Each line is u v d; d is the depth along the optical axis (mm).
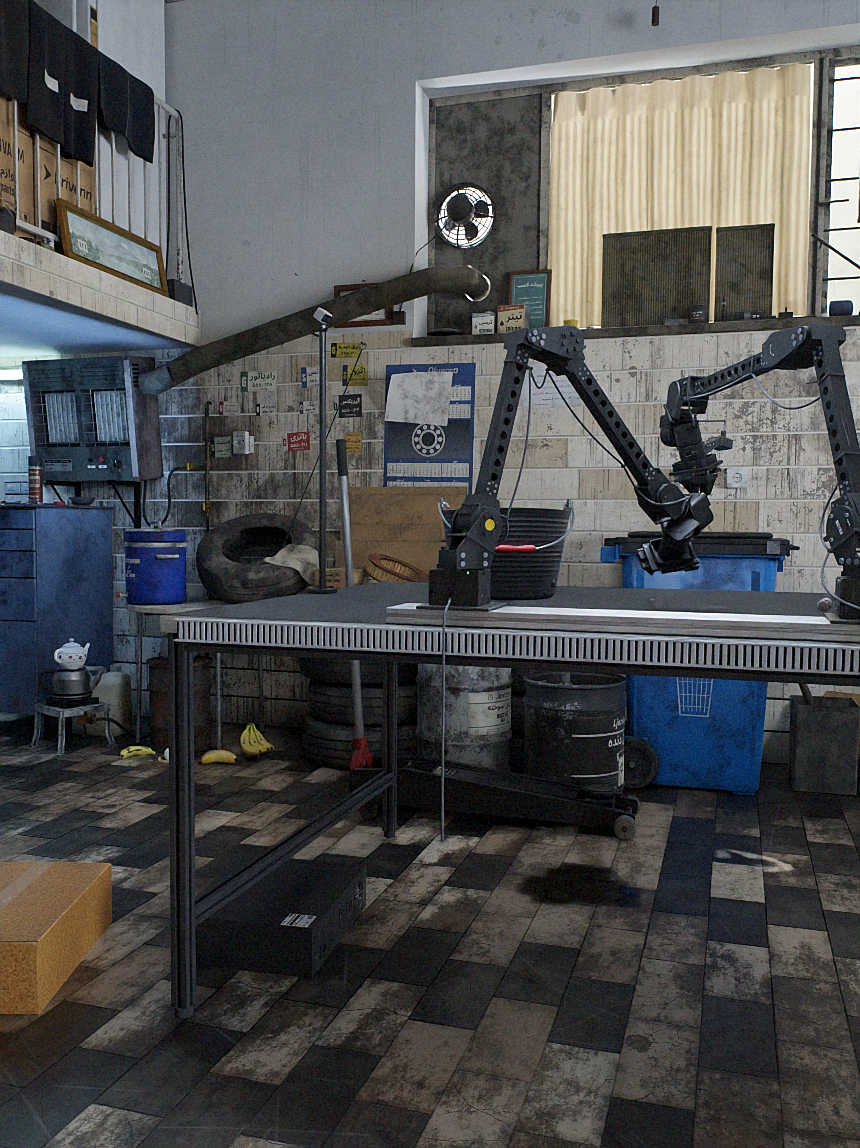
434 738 3767
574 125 4547
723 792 3802
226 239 4903
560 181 4576
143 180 4738
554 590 2517
